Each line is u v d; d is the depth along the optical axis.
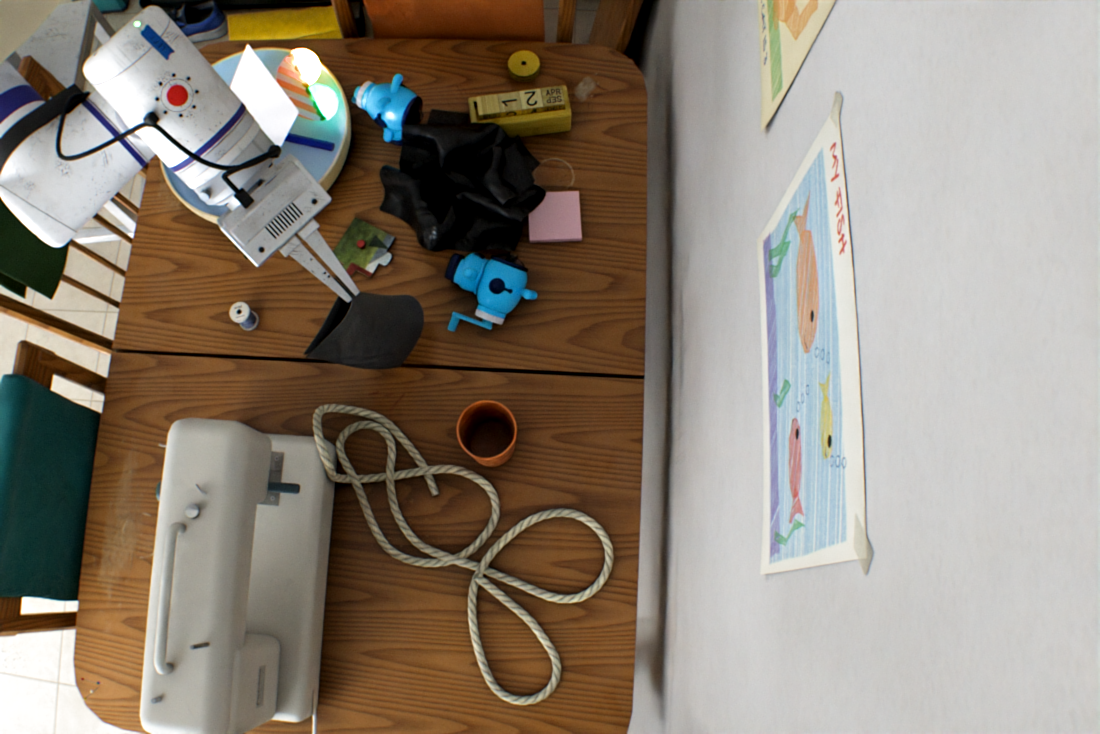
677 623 1.035
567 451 1.171
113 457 1.173
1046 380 0.270
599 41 1.990
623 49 1.751
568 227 1.243
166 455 0.900
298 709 1.008
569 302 1.225
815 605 0.509
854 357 0.469
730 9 0.862
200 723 0.822
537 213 1.249
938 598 0.341
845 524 0.466
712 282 0.933
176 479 0.887
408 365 1.213
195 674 0.835
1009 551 0.286
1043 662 0.255
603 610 1.117
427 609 1.119
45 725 1.766
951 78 0.347
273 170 0.848
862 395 0.455
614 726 1.078
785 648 0.565
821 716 0.476
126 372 1.205
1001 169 0.304
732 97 0.847
